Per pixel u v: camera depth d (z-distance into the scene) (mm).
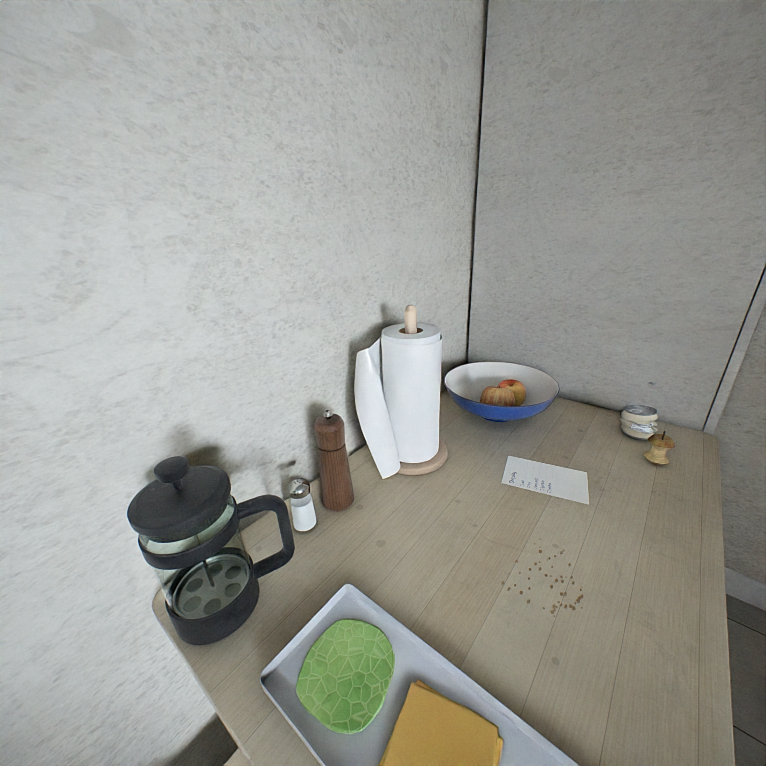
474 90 819
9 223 319
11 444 353
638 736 334
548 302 889
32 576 390
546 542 530
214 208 446
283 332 566
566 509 587
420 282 828
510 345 990
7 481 357
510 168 841
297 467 658
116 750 512
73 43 325
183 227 424
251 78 446
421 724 342
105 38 340
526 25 736
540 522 564
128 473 439
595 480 647
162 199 402
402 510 600
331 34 516
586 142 738
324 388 665
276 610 454
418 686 369
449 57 726
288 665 396
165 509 360
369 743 335
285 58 473
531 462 701
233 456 547
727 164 630
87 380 387
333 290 627
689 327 736
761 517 1091
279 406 593
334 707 358
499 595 459
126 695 504
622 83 677
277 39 460
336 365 676
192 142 412
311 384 637
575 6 683
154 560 364
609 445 741
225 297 482
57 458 383
